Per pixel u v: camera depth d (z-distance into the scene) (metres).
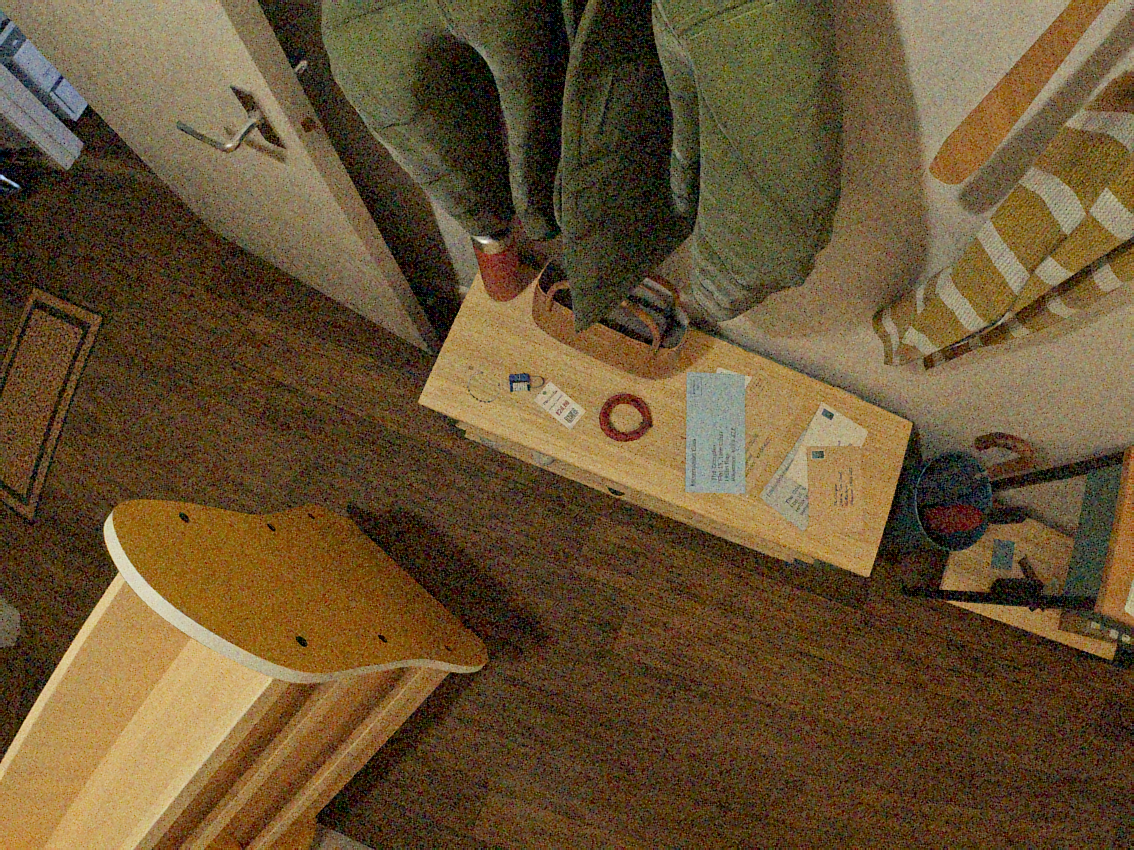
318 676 0.678
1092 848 1.398
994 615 1.409
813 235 0.475
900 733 1.518
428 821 1.480
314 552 1.077
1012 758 1.487
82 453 1.659
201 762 0.665
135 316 1.742
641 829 1.479
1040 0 0.348
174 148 1.091
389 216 1.364
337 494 1.645
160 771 0.691
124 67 0.772
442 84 0.512
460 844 1.468
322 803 1.375
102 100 1.014
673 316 1.151
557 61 0.555
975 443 0.863
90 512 1.625
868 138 0.616
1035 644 1.555
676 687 1.555
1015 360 0.875
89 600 1.574
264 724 0.928
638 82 0.501
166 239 1.791
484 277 1.164
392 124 0.558
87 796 0.683
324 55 0.827
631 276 0.855
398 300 1.315
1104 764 1.462
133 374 1.706
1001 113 0.403
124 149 1.867
